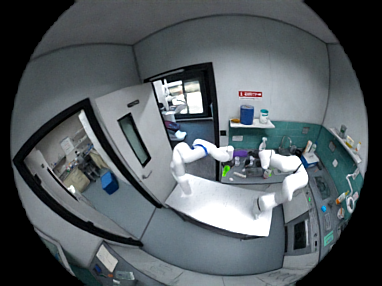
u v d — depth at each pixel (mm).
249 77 861
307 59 354
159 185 1481
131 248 731
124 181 2217
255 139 1257
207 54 849
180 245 1025
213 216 716
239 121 1059
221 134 1381
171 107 3272
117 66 807
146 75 1165
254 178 957
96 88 643
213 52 818
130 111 968
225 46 736
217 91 1077
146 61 1038
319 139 723
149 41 849
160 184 1507
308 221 313
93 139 1505
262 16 306
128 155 968
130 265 299
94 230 441
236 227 574
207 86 3794
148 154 1270
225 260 679
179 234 1203
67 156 1834
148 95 1205
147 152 1252
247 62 769
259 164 1062
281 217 919
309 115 726
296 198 739
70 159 1951
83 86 500
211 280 321
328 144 501
